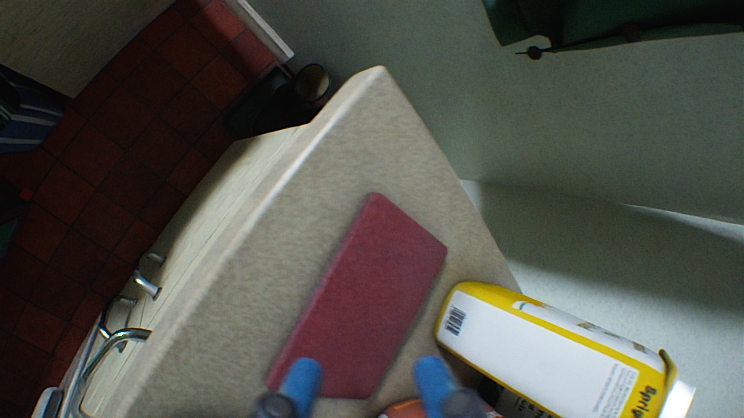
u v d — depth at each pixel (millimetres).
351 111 166
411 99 747
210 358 140
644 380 124
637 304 419
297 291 167
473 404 77
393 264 198
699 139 312
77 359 556
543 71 437
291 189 153
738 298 286
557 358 168
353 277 179
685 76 267
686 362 308
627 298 438
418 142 203
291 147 177
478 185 881
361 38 648
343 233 179
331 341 178
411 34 551
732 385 228
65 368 671
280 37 837
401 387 251
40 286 616
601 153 487
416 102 745
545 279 576
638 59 305
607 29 192
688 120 307
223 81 865
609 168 500
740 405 202
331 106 179
